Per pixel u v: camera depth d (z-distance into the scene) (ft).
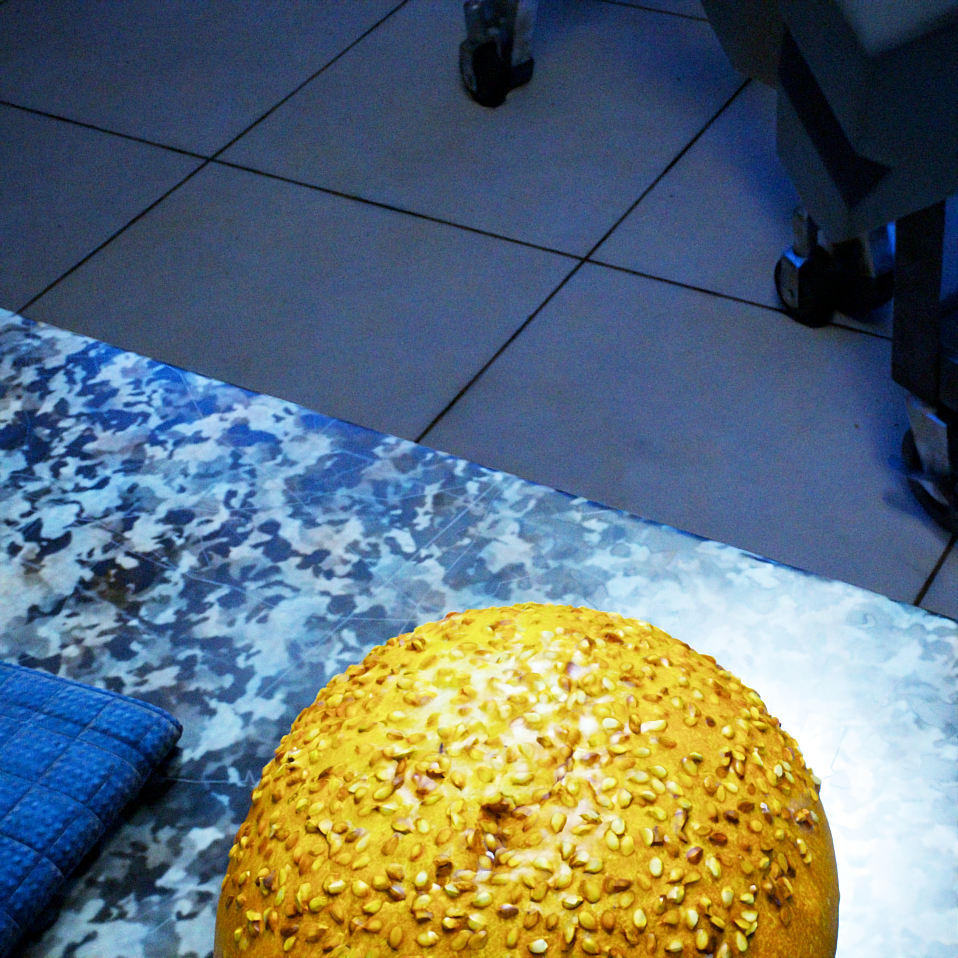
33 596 0.914
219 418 1.008
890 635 0.847
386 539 0.924
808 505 5.485
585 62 7.589
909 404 5.145
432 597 0.890
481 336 6.249
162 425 1.007
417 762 0.662
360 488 0.955
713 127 7.130
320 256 6.688
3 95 7.746
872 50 0.196
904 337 5.007
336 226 6.827
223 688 0.857
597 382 6.009
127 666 0.873
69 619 0.900
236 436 0.995
